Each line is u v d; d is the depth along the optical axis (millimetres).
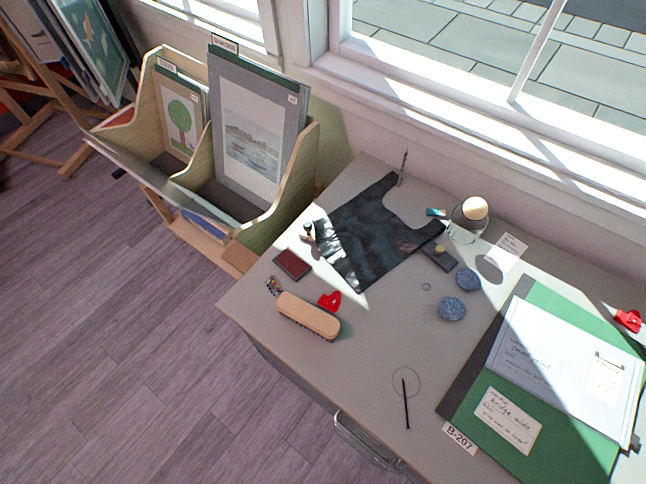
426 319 876
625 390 762
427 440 737
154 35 1615
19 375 1573
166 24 1466
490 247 979
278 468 1356
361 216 1042
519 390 774
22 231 1997
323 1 1028
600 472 691
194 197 1228
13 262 1889
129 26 1700
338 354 837
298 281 942
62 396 1520
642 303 880
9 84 2089
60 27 1208
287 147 1139
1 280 1833
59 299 1765
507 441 724
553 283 916
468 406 761
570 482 684
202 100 1272
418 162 1149
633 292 896
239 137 1259
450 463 715
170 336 1646
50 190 2156
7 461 1397
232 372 1551
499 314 867
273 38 1135
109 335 1658
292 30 1062
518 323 848
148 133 1480
